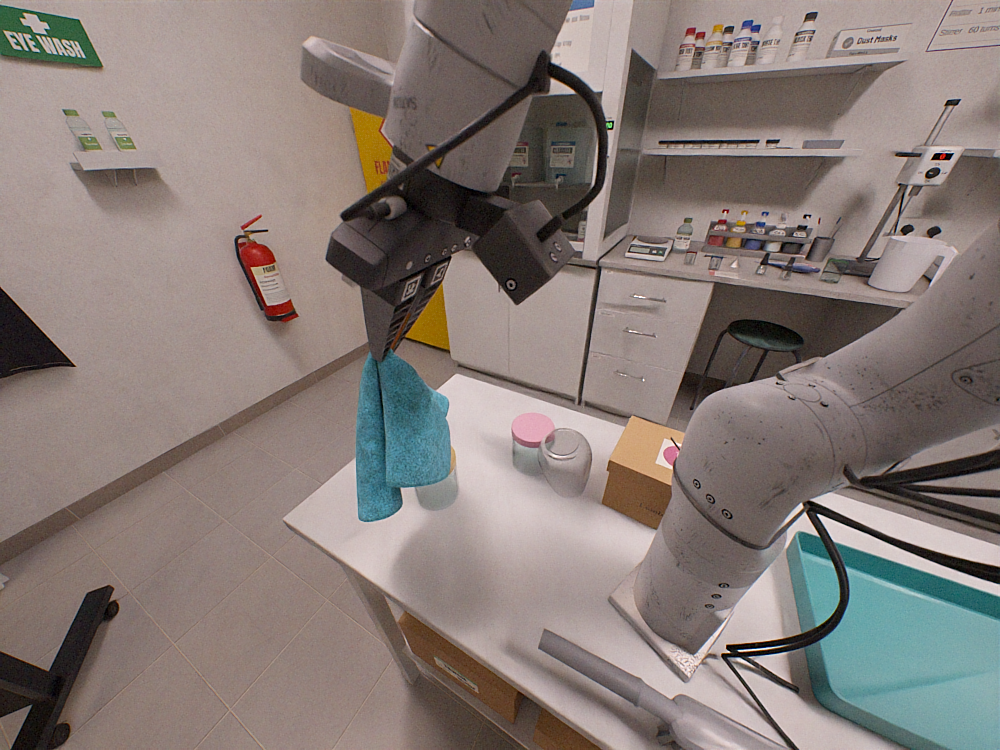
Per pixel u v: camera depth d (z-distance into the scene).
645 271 1.513
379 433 0.349
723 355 2.129
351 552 0.498
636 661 0.392
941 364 0.179
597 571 0.474
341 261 0.198
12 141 1.122
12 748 0.865
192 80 1.444
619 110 1.277
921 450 0.213
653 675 0.381
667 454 0.506
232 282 1.769
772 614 0.430
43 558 1.364
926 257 1.141
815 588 0.451
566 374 2.031
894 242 1.183
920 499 0.194
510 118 0.184
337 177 2.100
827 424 0.220
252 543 1.410
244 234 1.665
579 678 0.380
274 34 1.642
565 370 2.020
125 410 1.543
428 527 0.530
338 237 0.194
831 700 0.345
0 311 1.159
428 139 0.181
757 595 0.448
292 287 2.044
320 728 0.962
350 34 1.941
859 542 0.506
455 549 0.501
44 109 1.158
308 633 1.149
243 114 1.622
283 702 1.008
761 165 1.615
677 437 0.536
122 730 0.961
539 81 0.174
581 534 0.519
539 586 0.459
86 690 1.032
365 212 0.179
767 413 0.223
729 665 0.369
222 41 1.492
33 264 1.223
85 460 1.475
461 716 0.981
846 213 1.562
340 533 0.523
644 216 1.951
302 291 2.103
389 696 1.017
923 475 0.181
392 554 0.495
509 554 0.494
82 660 1.032
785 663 0.389
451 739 0.943
